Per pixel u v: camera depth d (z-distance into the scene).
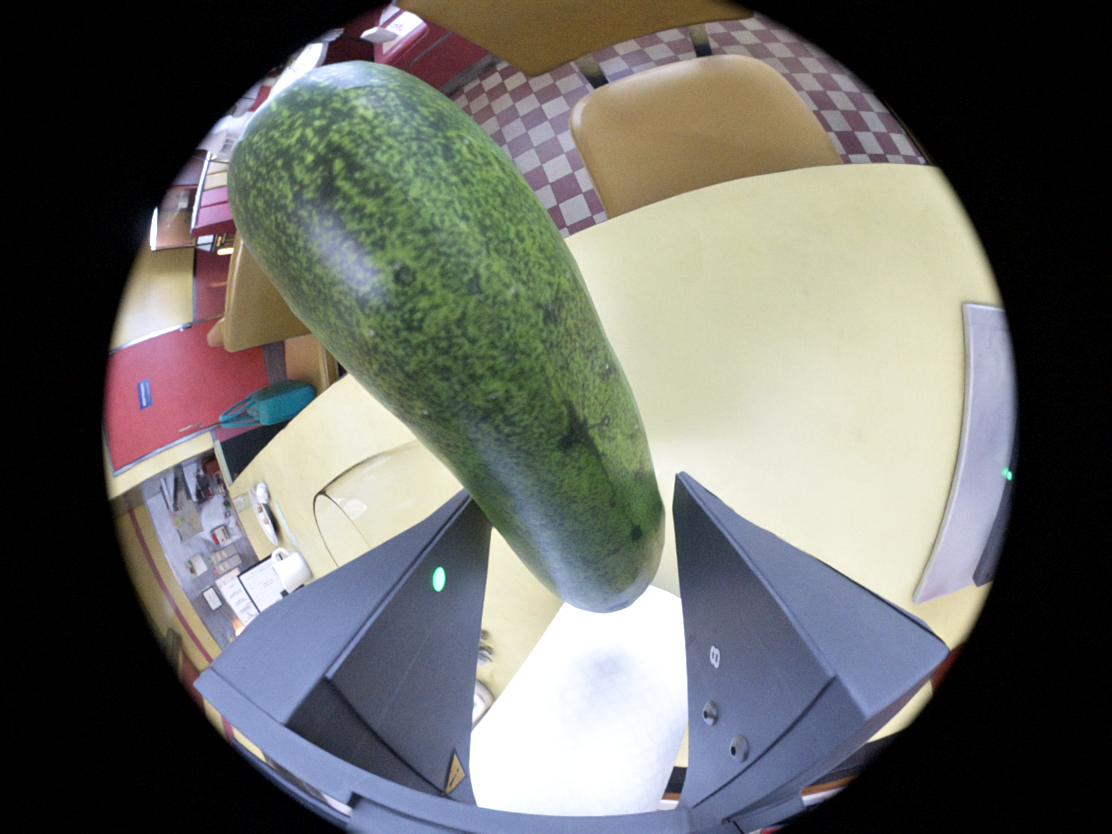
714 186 0.127
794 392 0.143
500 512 0.059
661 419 0.179
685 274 0.150
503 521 0.062
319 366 0.828
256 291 0.450
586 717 0.121
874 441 0.126
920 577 0.117
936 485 0.106
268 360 2.105
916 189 0.064
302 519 0.530
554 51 0.238
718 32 0.466
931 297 0.085
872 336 0.113
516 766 0.094
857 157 0.500
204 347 1.511
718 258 0.140
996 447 0.066
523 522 0.059
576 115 0.361
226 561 2.209
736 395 0.157
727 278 0.141
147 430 0.977
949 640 0.093
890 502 0.126
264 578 0.806
